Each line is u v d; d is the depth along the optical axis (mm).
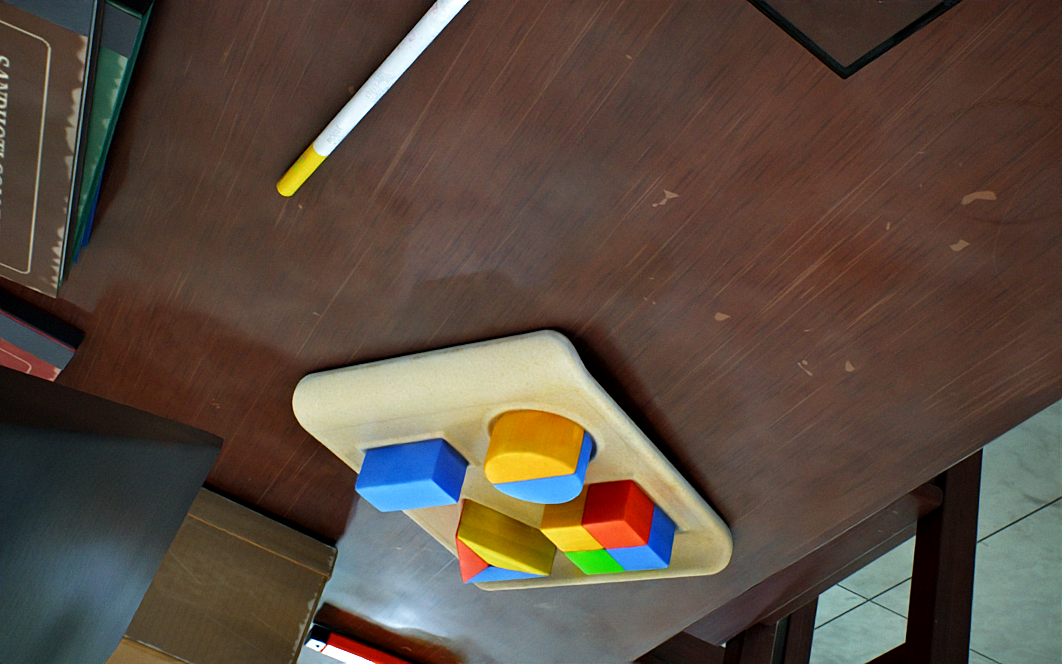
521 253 631
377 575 911
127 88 615
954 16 480
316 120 599
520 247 628
